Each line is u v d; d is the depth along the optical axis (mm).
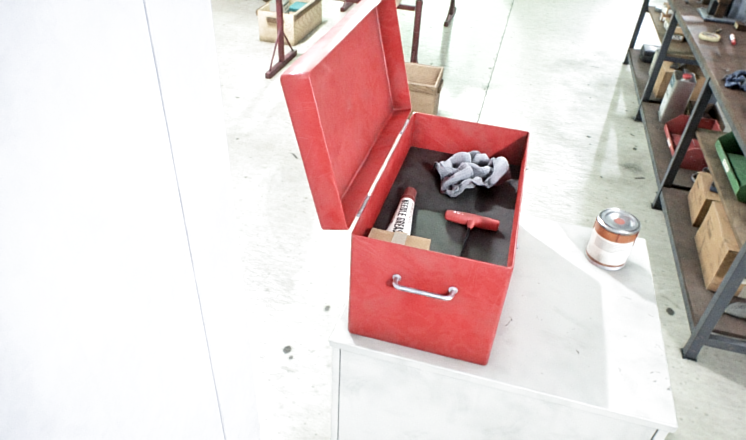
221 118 714
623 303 1110
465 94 3975
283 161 3130
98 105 494
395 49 1155
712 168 2392
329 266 2460
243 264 2440
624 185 3126
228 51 4372
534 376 956
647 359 1000
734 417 1957
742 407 1992
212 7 5208
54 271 484
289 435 1808
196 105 650
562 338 1028
